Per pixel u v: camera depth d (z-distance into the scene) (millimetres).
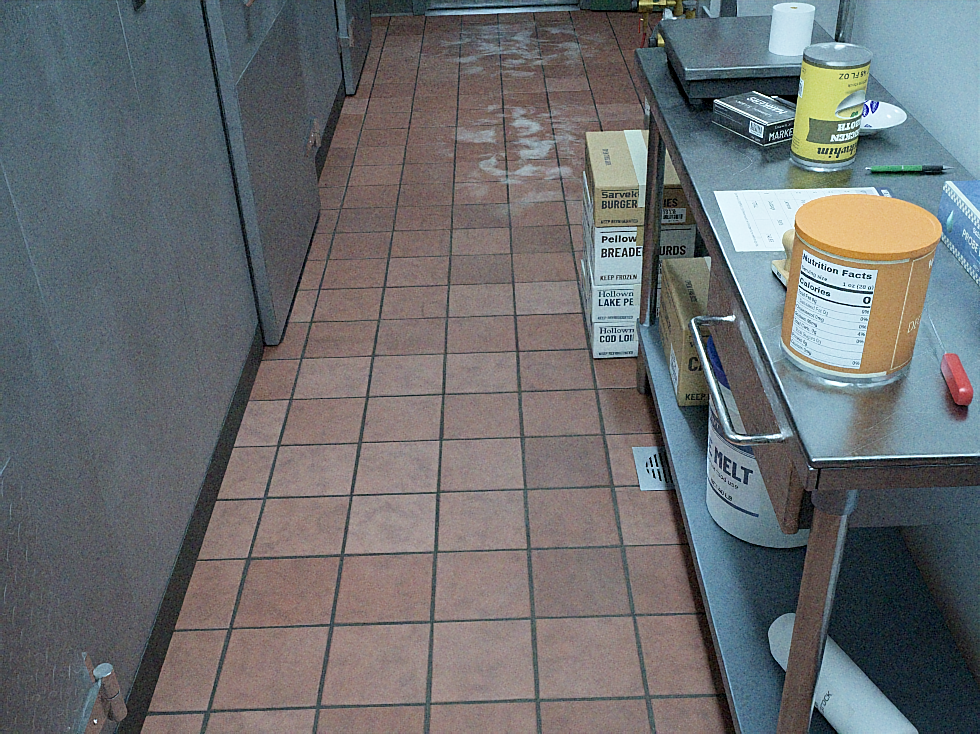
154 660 2055
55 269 1668
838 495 1192
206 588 2281
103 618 1819
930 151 1827
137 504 1999
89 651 1753
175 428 2244
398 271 3488
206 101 2578
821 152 1772
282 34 3304
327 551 2366
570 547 2354
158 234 2177
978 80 1764
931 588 2029
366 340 3125
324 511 2481
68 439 1695
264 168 2976
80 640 1717
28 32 1605
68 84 1747
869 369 1234
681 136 1928
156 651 2068
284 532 2424
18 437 1522
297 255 3418
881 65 2197
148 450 2070
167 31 2290
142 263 2073
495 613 2191
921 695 1713
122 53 2006
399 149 4410
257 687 2050
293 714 1993
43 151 1641
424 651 2113
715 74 2016
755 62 2024
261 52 2993
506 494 2512
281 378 2968
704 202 1684
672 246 2806
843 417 1188
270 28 3128
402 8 6164
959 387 1190
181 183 2349
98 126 1871
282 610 2220
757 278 1467
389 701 2012
